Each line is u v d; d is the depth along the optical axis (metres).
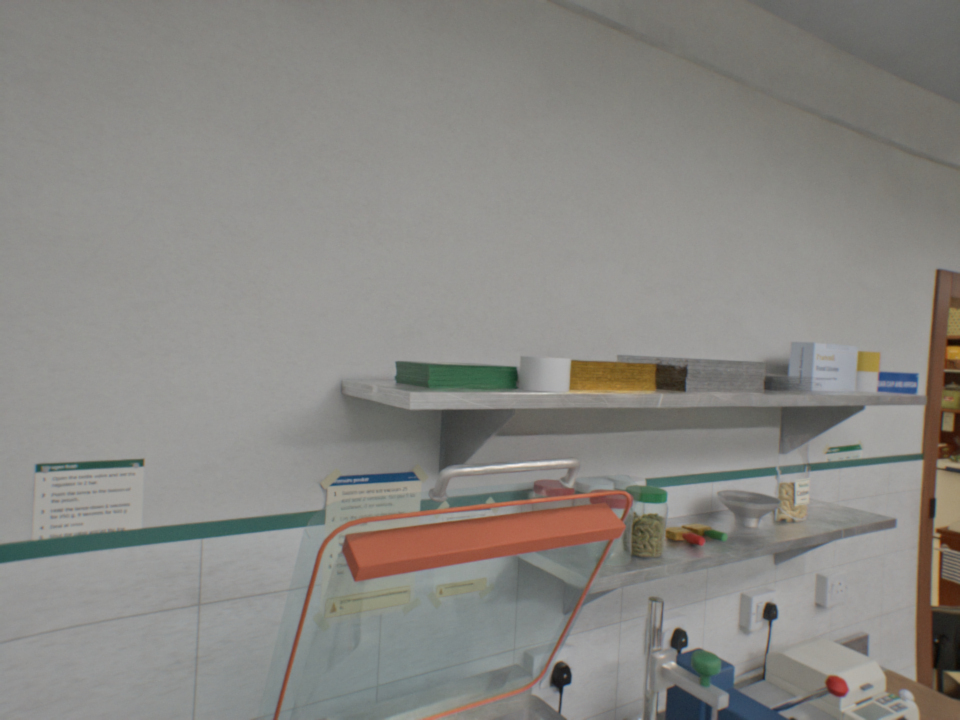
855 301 1.954
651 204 1.458
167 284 0.932
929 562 2.277
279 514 1.034
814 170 1.798
